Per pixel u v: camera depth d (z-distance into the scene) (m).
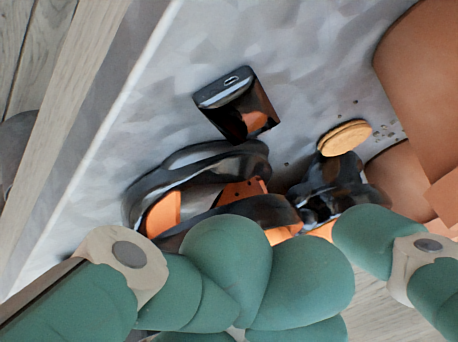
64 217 0.322
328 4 0.212
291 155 0.386
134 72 0.206
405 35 0.241
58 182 0.299
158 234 0.303
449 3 0.227
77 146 0.267
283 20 0.210
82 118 0.256
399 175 0.461
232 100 0.237
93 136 0.248
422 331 0.720
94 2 0.293
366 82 0.308
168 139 0.274
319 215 0.374
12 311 0.062
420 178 0.447
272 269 0.098
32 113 1.172
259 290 0.096
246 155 0.302
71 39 0.329
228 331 0.102
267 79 0.254
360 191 0.375
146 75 0.209
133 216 0.307
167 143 0.279
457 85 0.217
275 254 0.100
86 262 0.077
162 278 0.084
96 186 0.296
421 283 0.107
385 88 0.270
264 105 0.258
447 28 0.224
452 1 0.226
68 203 0.303
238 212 0.278
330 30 0.233
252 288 0.095
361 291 0.802
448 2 0.227
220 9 0.187
